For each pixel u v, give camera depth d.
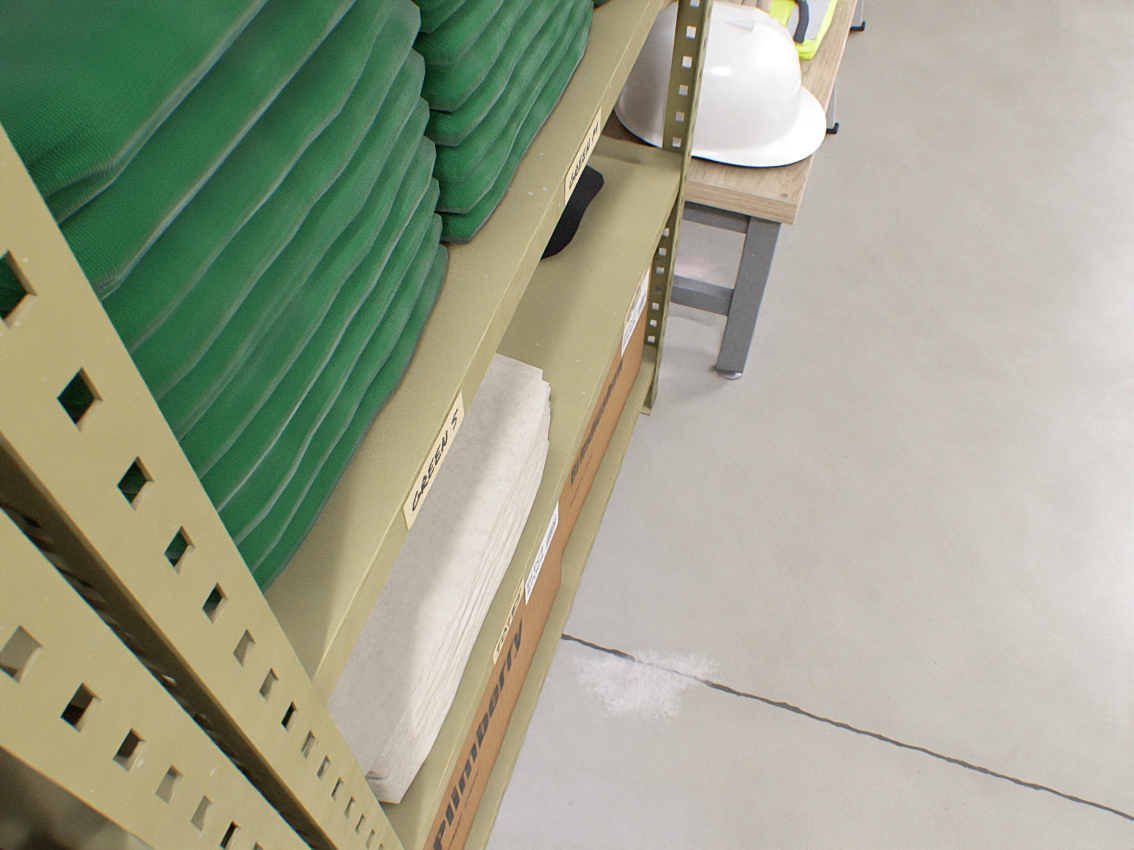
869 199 1.924
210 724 0.388
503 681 1.072
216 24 0.290
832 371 1.676
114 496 0.257
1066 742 1.316
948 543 1.487
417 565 0.777
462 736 0.825
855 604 1.428
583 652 1.380
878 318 1.746
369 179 0.430
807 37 1.489
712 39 1.265
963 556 1.475
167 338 0.328
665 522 1.502
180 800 0.341
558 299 1.091
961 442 1.595
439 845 0.966
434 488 0.818
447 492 0.816
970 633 1.404
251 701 0.377
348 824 0.552
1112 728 1.328
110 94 0.260
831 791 1.275
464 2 0.497
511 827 1.245
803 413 1.624
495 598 0.883
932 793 1.276
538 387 0.880
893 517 1.512
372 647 0.738
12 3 0.267
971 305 1.767
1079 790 1.280
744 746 1.307
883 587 1.444
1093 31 2.259
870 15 2.284
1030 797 1.274
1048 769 1.295
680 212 1.291
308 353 0.430
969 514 1.517
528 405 0.869
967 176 1.967
